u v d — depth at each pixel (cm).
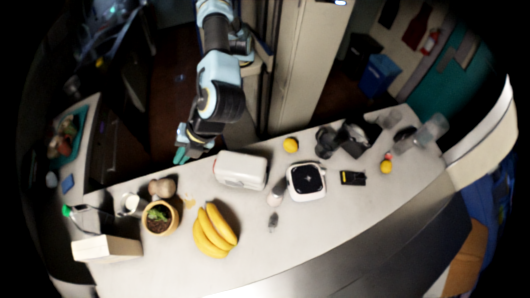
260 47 86.4
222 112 29.1
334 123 86.2
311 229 61.5
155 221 52.1
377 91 219.6
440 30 120.7
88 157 69.8
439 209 66.1
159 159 169.1
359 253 57.3
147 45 226.2
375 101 233.9
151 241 54.6
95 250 33.7
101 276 43.4
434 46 139.5
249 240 58.5
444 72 127.1
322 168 73.8
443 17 106.2
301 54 72.7
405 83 202.4
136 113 180.2
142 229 56.2
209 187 66.8
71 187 58.5
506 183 118.3
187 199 63.7
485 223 141.0
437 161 80.1
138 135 166.0
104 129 92.0
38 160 49.4
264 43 84.2
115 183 91.4
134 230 55.5
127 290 43.6
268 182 69.5
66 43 87.1
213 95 27.6
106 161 87.3
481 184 177.2
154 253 52.7
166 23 289.4
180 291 47.4
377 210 65.8
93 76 99.4
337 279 52.7
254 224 61.4
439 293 55.9
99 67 105.1
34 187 40.8
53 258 36.2
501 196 133.5
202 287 49.1
